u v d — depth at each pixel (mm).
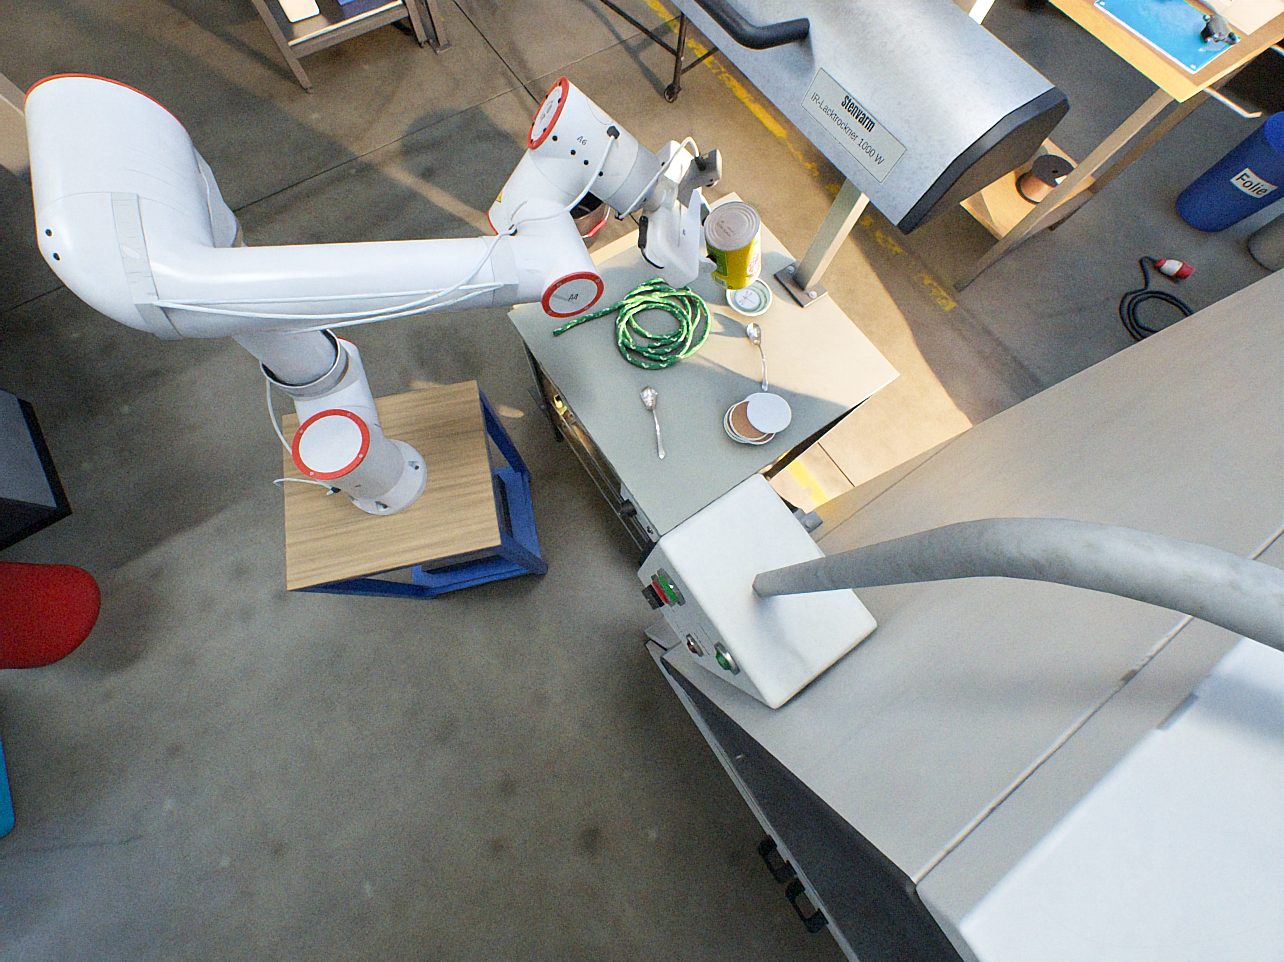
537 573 1601
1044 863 119
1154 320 2049
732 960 1376
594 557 1689
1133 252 2150
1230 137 2373
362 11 2171
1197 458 251
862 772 191
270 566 1645
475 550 955
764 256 1112
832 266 2076
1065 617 199
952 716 187
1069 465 369
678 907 1407
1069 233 2169
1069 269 2112
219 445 1762
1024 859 120
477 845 1435
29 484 1579
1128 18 1268
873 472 1812
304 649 1574
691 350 1024
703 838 1458
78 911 1360
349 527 954
